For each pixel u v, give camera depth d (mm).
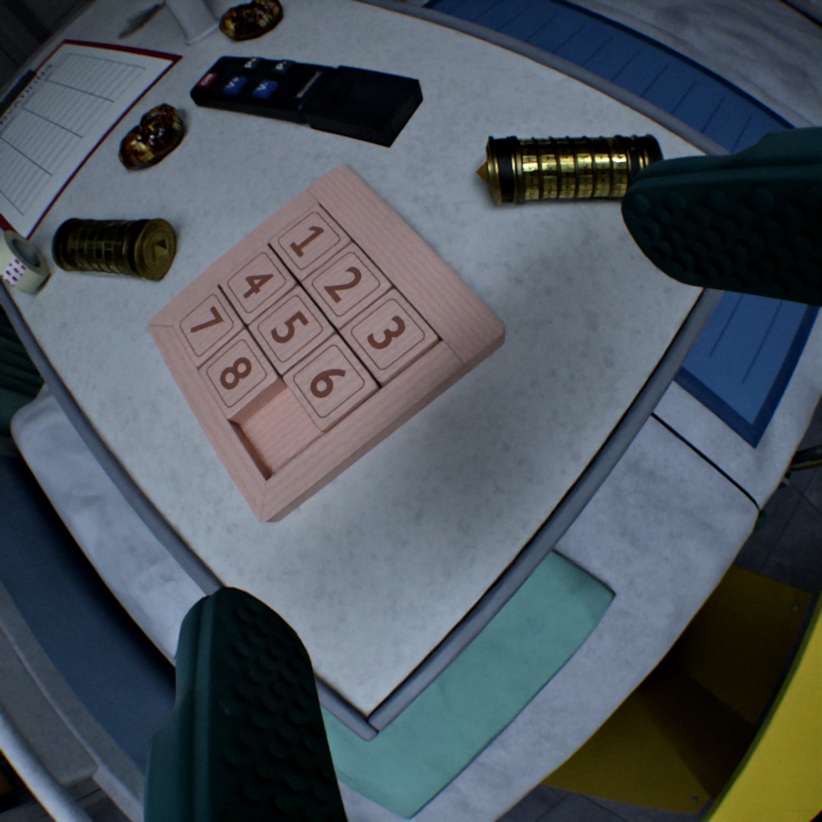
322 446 252
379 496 259
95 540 532
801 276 51
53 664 403
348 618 248
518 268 272
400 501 257
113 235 289
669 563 463
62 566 561
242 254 287
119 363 308
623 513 485
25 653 381
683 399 497
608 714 446
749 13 595
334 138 316
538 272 270
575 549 486
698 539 461
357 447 249
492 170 252
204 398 270
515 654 460
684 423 496
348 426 252
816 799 209
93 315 323
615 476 495
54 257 306
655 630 450
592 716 441
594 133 283
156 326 288
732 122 550
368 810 452
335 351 257
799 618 910
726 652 940
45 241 356
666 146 273
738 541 456
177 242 321
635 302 256
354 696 238
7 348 922
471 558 244
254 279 276
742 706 891
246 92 318
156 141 324
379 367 251
